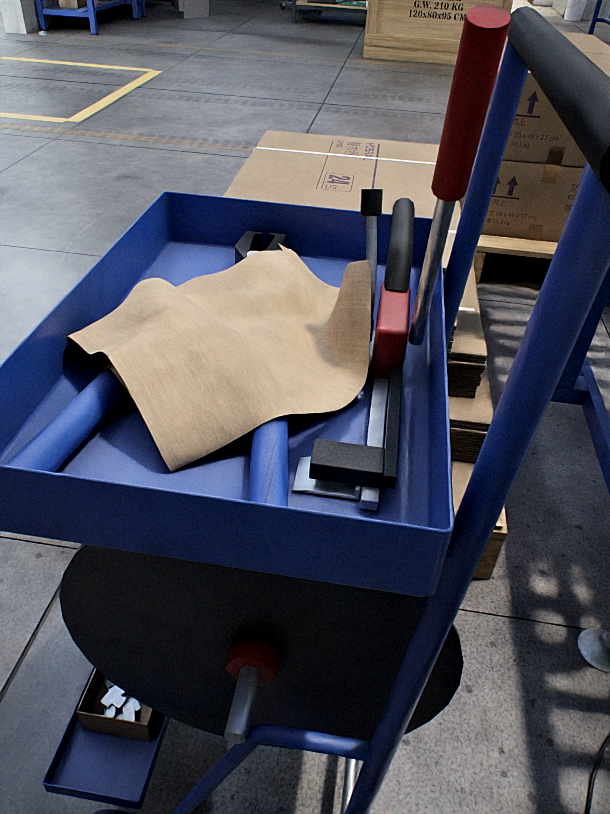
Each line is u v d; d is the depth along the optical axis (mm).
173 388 448
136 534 379
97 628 702
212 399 452
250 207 704
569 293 288
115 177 3023
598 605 1257
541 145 2107
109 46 5589
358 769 998
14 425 463
